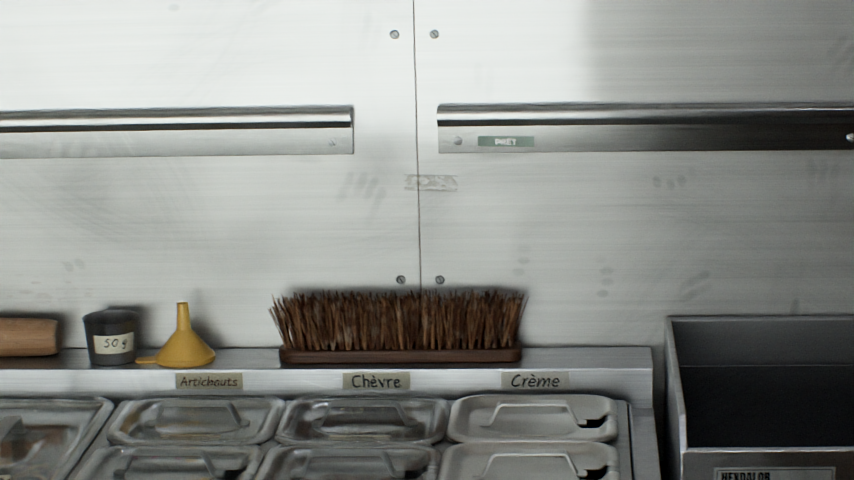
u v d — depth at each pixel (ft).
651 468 6.952
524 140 7.682
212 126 7.698
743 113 7.551
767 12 7.551
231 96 7.747
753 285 7.786
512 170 7.744
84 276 7.943
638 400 7.594
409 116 7.723
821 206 7.701
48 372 7.713
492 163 7.743
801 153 7.661
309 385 7.659
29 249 7.932
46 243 7.922
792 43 7.571
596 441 7.026
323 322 7.665
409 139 7.742
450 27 7.638
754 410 7.731
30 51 7.756
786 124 7.608
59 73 7.768
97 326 7.692
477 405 7.494
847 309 7.784
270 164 7.797
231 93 7.745
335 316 7.662
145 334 7.980
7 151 7.816
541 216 7.777
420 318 7.674
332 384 7.653
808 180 7.682
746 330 7.751
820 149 7.621
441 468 6.776
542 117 7.601
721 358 7.782
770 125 7.612
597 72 7.641
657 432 7.940
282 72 7.715
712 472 6.595
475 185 7.766
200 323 7.956
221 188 7.830
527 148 7.689
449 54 7.661
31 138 7.799
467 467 6.858
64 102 7.792
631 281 7.812
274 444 7.122
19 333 7.807
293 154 7.750
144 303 7.952
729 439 7.763
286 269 7.886
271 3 7.659
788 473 6.579
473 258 7.830
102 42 7.731
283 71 7.714
